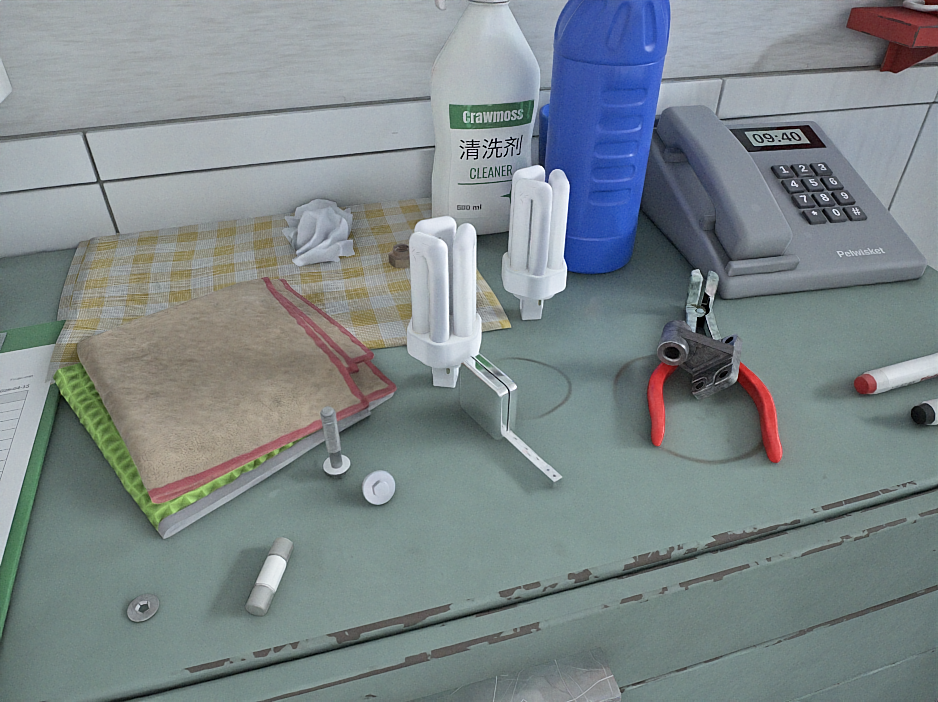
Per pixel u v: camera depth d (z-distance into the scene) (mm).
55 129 539
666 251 580
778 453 376
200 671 284
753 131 626
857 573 373
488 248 583
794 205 565
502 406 376
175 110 557
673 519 349
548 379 441
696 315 483
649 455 386
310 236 564
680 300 518
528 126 556
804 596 371
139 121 554
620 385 436
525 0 583
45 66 511
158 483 347
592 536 341
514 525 346
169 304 506
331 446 354
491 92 523
